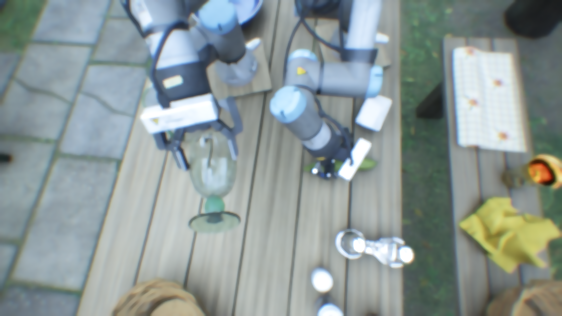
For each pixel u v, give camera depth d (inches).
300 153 27.21
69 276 54.16
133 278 25.03
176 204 26.74
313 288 23.53
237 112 15.43
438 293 48.01
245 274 24.32
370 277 23.41
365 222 24.76
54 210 58.48
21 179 61.37
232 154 16.39
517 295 27.50
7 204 59.88
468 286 32.88
